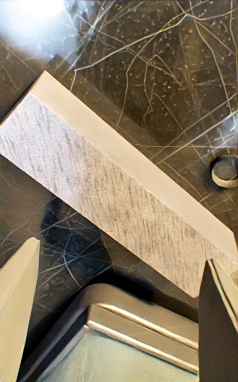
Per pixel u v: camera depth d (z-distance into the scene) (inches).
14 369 4.07
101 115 7.07
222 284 4.07
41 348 9.56
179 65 6.54
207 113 6.94
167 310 9.17
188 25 6.22
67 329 8.78
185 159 7.43
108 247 8.62
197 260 7.37
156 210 6.84
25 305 4.15
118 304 8.50
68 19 6.27
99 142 6.45
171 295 9.26
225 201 7.86
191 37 6.31
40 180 6.66
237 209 7.94
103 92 6.85
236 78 6.60
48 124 6.12
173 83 6.70
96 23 6.28
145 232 7.10
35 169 6.56
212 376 3.93
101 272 9.01
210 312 4.17
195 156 7.38
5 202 8.15
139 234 7.13
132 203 6.79
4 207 8.22
